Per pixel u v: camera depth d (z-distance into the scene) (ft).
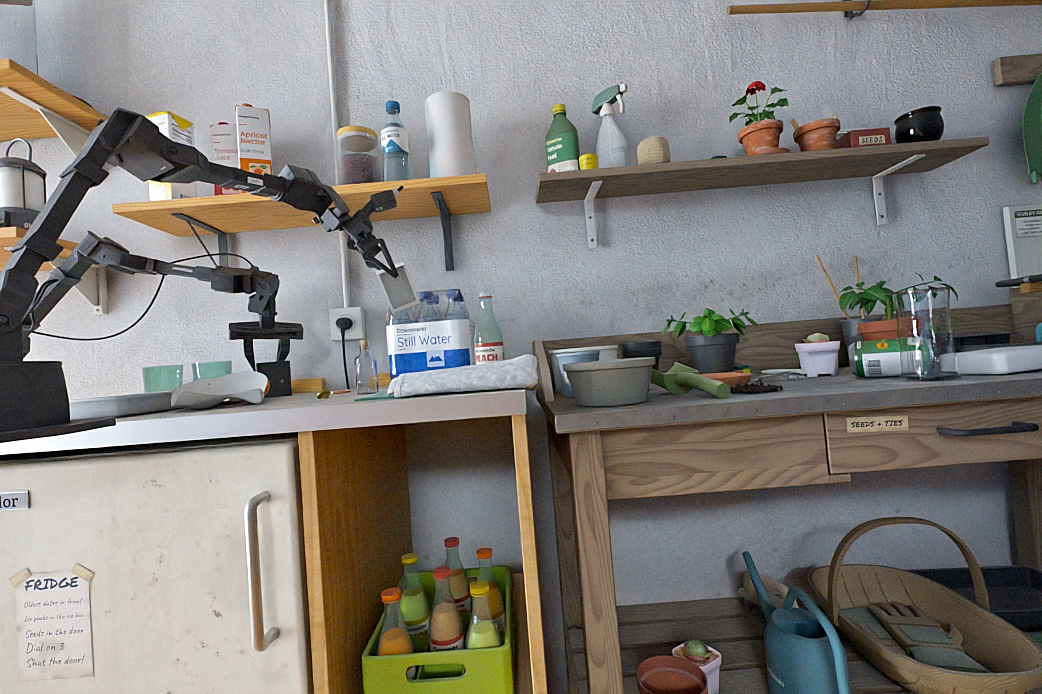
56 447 2.198
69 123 4.070
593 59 4.307
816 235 4.227
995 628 2.889
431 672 2.615
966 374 2.589
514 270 4.249
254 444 2.436
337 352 4.239
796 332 4.073
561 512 3.907
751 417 2.228
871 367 2.809
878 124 4.254
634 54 4.305
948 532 3.021
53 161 4.334
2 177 3.558
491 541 4.160
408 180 3.539
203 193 4.315
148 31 4.364
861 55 4.278
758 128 3.798
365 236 3.150
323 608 2.255
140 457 2.279
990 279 4.198
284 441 2.432
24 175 3.619
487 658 2.370
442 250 4.263
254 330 3.484
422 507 4.175
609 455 2.366
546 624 4.131
